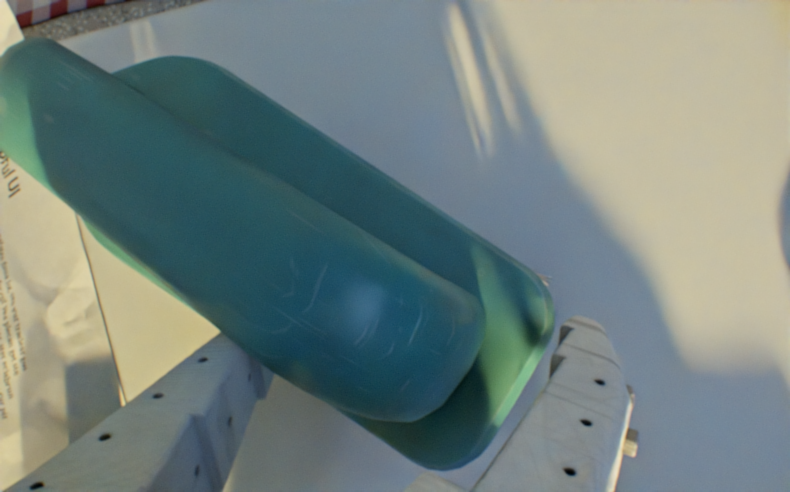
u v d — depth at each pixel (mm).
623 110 157
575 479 72
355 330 84
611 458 77
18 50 122
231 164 96
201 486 89
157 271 97
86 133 106
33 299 220
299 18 204
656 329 142
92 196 103
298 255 85
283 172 147
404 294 86
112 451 79
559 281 153
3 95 118
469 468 151
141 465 76
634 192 151
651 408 139
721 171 145
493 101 171
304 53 200
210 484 92
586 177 156
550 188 159
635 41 160
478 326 102
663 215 147
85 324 208
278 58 204
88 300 210
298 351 84
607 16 164
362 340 84
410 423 121
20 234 230
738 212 141
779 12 148
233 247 89
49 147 110
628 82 158
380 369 86
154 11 320
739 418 132
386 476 158
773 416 130
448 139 174
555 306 152
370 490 159
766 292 136
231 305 88
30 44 122
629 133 155
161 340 195
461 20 181
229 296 88
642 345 143
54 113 111
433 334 89
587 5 167
